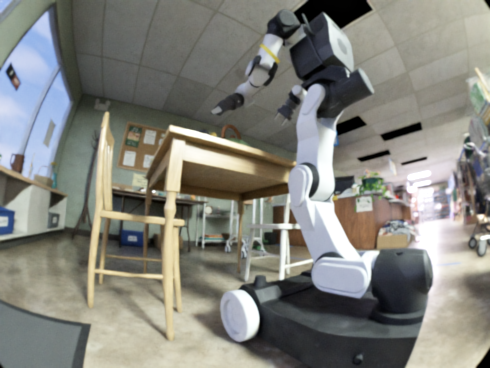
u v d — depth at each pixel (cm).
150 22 145.7
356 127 351.6
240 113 344.4
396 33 121.4
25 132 108.4
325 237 57.3
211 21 155.2
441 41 93.3
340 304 46.2
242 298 54.2
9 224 65.2
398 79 190.0
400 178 723.7
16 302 23.8
